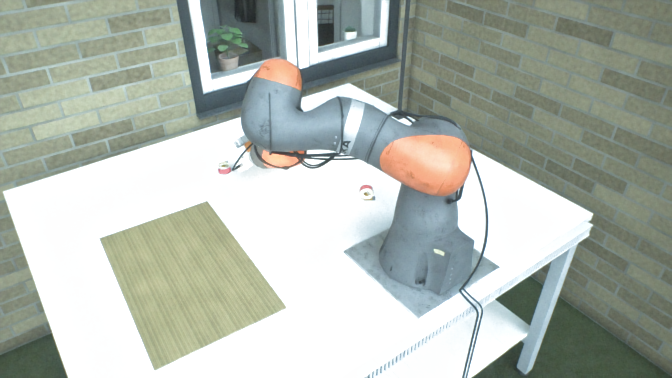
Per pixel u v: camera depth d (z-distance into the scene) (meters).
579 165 2.176
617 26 1.853
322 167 1.909
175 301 1.375
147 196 1.773
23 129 1.882
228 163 1.896
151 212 1.699
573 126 2.137
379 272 1.448
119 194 1.784
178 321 1.320
